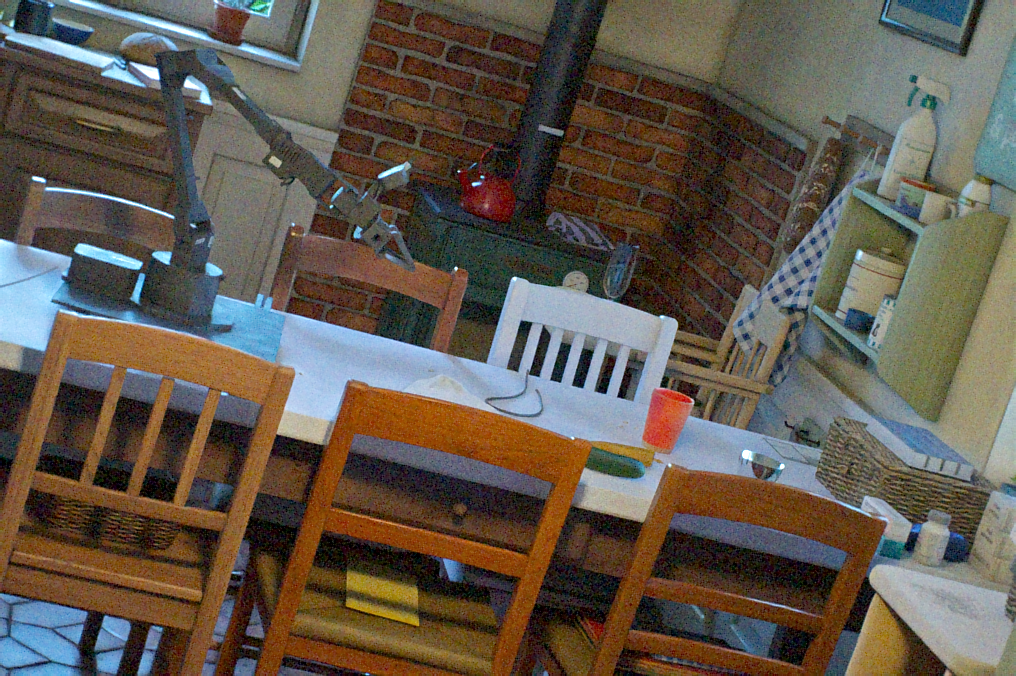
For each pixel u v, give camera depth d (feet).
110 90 19.257
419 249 20.407
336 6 20.984
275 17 21.405
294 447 12.624
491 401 14.000
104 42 20.691
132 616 12.333
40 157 19.222
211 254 21.289
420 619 13.107
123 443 12.444
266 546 13.467
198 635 12.399
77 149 19.262
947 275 15.299
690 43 21.670
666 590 12.771
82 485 12.031
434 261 19.888
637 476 13.134
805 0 20.056
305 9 21.482
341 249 14.845
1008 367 14.776
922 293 15.299
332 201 12.956
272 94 21.081
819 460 14.641
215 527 12.257
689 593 12.785
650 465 13.549
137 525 12.674
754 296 17.820
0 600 15.516
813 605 13.435
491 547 12.494
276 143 12.935
